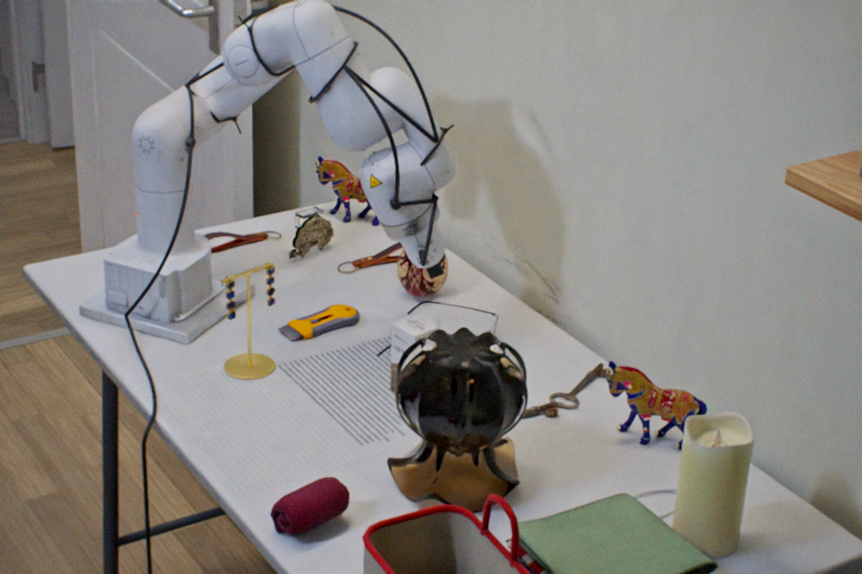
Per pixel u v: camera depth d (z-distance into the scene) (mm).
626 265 2136
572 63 2146
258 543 1796
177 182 2174
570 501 1879
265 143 3036
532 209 2302
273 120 2985
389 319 2276
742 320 1956
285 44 2010
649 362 2137
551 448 1983
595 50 2096
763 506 1884
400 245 2440
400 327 2041
